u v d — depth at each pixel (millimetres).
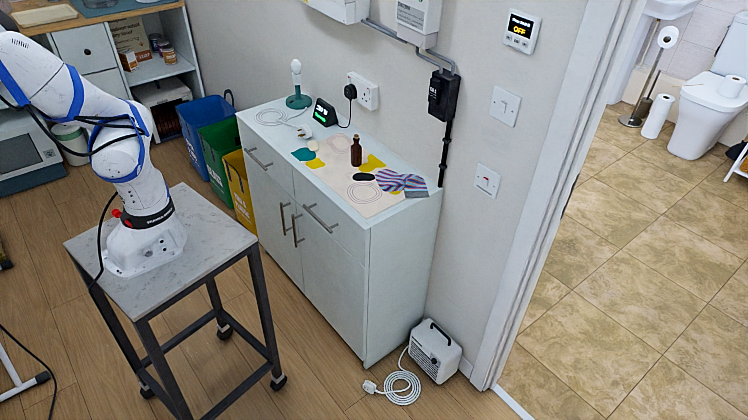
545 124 1192
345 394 1907
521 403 1902
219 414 1646
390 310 1842
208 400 1870
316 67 1947
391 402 1888
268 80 2354
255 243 1378
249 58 2427
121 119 1076
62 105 996
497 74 1246
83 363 1972
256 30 2239
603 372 2016
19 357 1983
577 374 2006
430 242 1754
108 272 1256
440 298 1910
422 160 1642
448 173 1562
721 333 2184
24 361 1970
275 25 2076
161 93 3087
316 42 1871
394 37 1441
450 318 1911
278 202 1952
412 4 1304
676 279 2423
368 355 1931
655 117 3327
